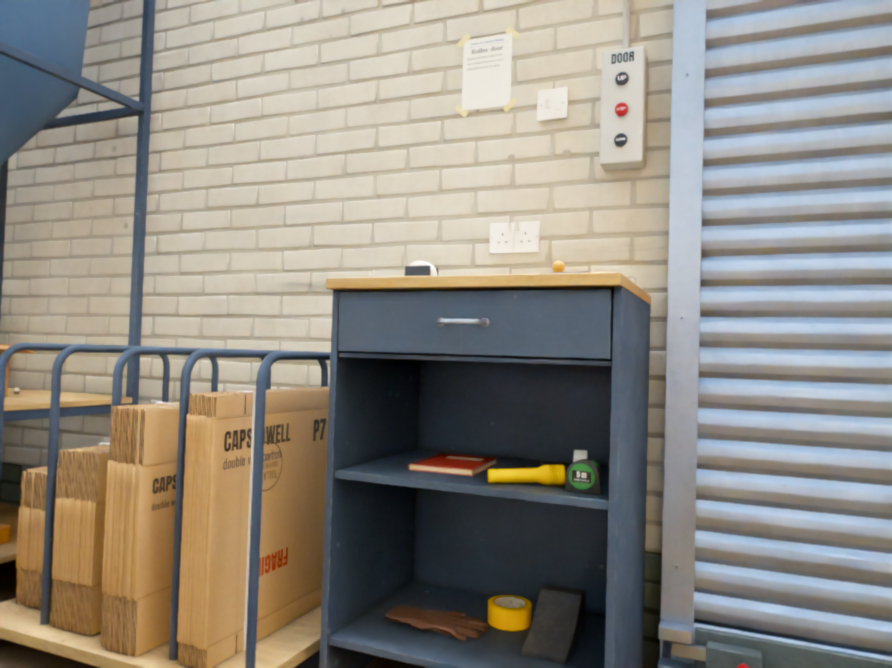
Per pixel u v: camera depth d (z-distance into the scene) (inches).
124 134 100.82
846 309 60.96
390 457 70.45
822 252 62.28
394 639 61.24
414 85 81.85
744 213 64.56
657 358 69.57
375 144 83.83
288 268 88.11
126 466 61.04
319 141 86.96
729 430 64.35
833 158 62.18
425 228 80.60
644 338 64.29
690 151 65.54
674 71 66.41
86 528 64.53
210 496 58.16
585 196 73.15
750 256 64.66
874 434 59.64
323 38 87.43
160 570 62.59
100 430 100.52
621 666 54.41
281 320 88.33
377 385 68.80
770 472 63.10
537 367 72.43
